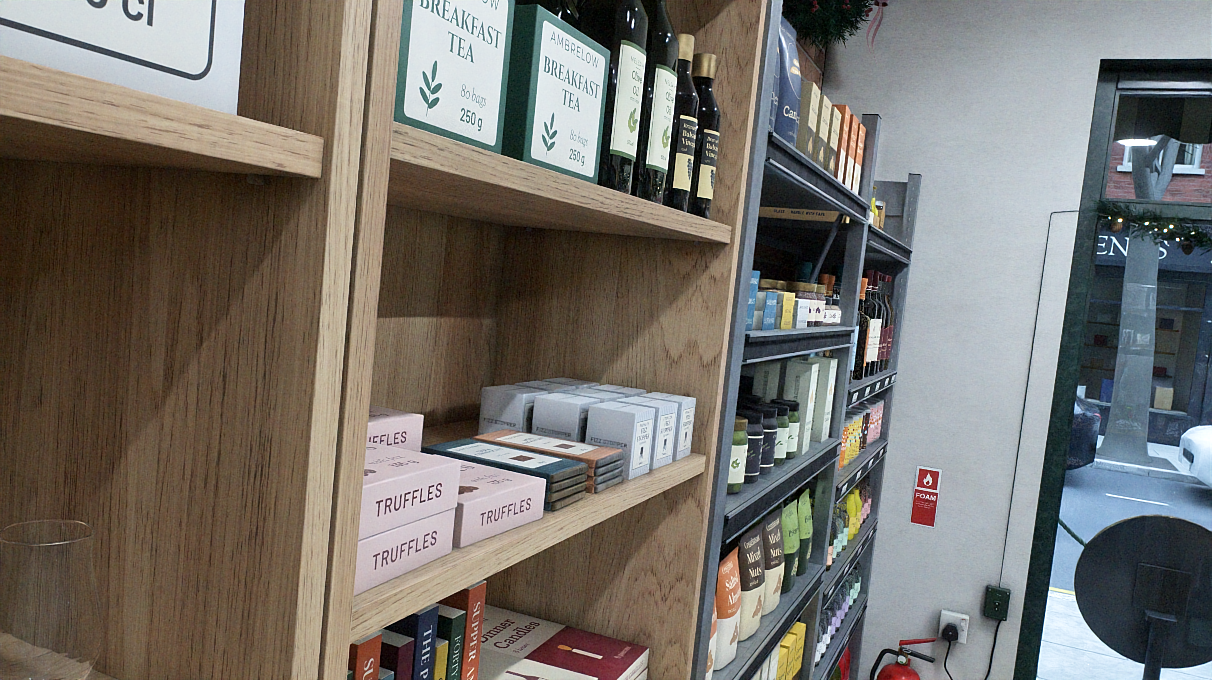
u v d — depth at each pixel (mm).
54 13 371
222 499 534
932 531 3083
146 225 554
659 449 1088
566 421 1040
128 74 404
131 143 401
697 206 1129
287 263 509
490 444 948
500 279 1328
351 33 494
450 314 1222
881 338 2730
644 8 900
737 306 1234
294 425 510
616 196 847
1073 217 2882
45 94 354
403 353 1139
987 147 2980
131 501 566
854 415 2470
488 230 1282
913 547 3110
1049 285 2915
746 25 1169
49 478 598
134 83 408
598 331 1267
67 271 585
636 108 901
